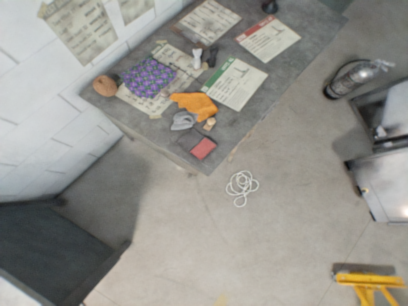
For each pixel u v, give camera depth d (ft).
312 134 5.903
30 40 2.016
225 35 3.412
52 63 2.369
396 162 4.164
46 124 2.976
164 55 3.221
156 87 2.979
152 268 4.759
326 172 5.678
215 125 3.035
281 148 5.720
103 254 3.899
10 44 1.908
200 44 3.315
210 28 3.398
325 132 5.955
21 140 2.826
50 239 3.350
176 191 5.201
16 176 3.270
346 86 5.481
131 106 2.985
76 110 3.259
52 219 4.003
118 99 2.991
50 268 2.741
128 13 2.690
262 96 3.215
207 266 4.872
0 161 2.802
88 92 2.975
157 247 4.869
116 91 2.937
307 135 5.882
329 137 5.930
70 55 2.475
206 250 4.950
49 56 2.281
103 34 2.620
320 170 5.676
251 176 5.426
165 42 3.275
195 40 3.316
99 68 2.999
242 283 4.857
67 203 4.911
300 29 3.581
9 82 2.146
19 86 2.260
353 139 5.985
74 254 3.353
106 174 5.142
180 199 5.165
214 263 4.901
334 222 5.382
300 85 6.240
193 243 4.960
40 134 3.024
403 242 5.426
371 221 5.478
